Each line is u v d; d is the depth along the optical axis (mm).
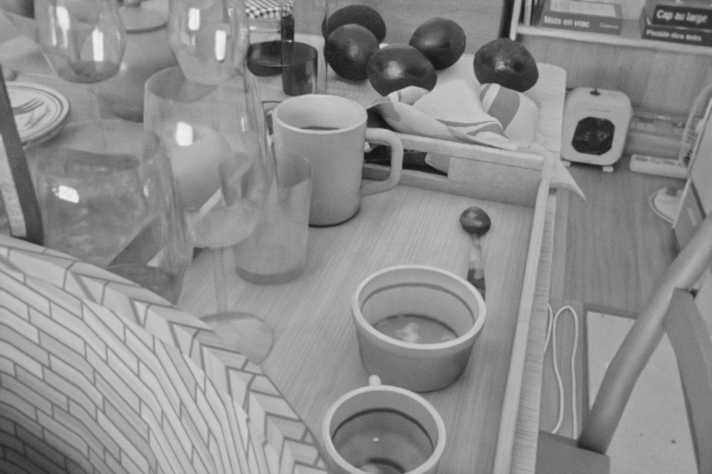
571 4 2404
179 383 204
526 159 643
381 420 398
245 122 822
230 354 193
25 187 236
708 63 2482
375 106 685
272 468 170
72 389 240
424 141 663
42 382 246
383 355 446
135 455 232
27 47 1010
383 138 605
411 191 686
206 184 622
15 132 232
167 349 204
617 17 2292
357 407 389
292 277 562
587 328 1660
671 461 1328
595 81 2621
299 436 170
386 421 398
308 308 530
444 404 453
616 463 1319
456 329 498
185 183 615
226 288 547
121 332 216
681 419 1417
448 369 450
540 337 521
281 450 169
